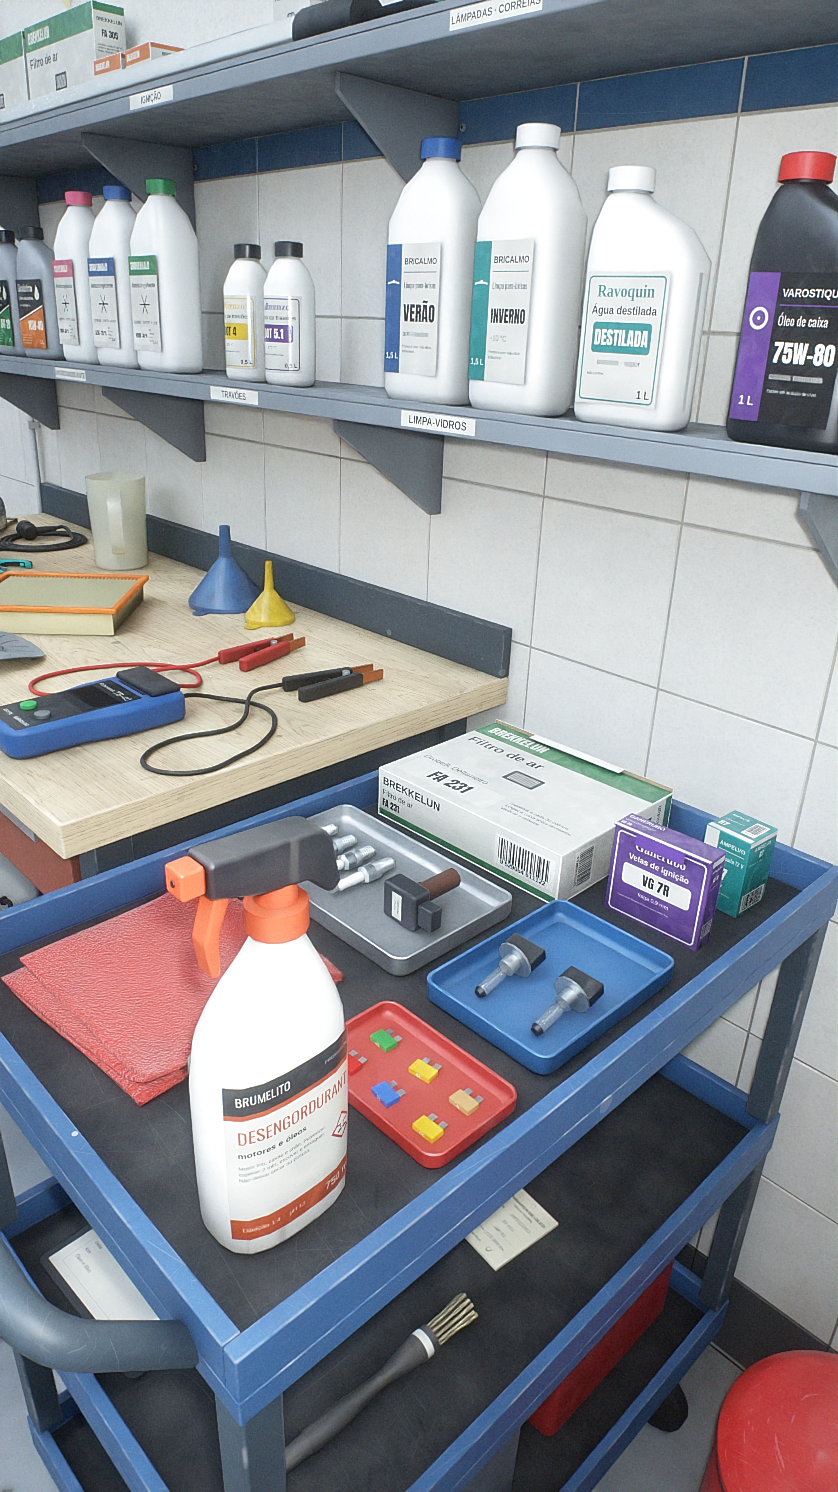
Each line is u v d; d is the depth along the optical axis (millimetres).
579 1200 977
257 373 1326
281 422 1532
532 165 911
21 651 1323
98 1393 746
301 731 1115
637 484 1091
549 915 876
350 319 1358
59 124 1387
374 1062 702
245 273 1277
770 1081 1013
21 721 1022
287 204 1389
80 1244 904
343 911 879
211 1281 539
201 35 1428
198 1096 518
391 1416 772
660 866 848
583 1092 649
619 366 894
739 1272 1291
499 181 936
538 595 1240
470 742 1109
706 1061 1238
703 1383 1310
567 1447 1045
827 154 737
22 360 1674
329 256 1355
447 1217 568
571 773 1042
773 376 792
